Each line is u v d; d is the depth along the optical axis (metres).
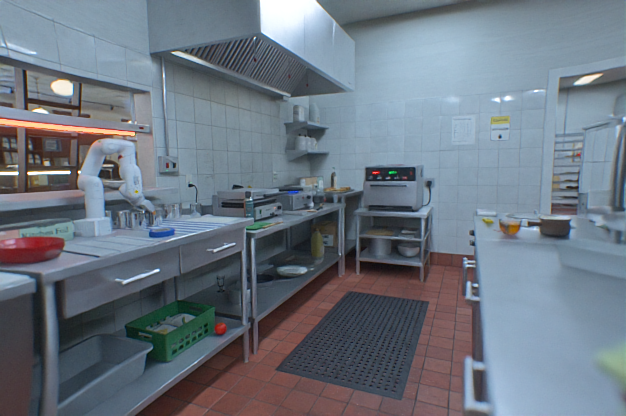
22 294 1.093
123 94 11.766
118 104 13.617
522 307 0.799
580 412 0.489
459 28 4.072
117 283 1.399
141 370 1.728
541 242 1.437
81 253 1.365
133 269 1.477
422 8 4.177
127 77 2.305
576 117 8.991
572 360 0.598
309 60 2.732
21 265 1.233
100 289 1.346
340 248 3.958
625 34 3.578
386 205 3.936
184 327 1.943
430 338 2.569
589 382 0.549
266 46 3.198
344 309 3.090
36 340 1.872
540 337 0.665
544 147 3.832
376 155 4.581
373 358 2.307
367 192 3.961
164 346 1.843
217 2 2.201
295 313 3.042
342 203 3.897
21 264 1.246
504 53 3.918
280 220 2.625
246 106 3.529
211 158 3.066
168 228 1.758
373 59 4.490
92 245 1.507
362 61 4.548
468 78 4.081
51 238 1.408
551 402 0.498
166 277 1.640
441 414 1.793
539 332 0.684
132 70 2.338
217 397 1.955
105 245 1.499
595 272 1.052
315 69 2.926
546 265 1.117
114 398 1.573
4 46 1.746
